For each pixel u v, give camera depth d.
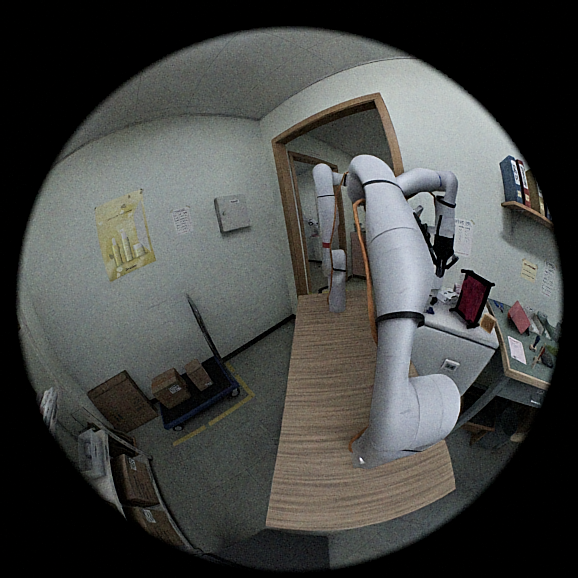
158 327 1.030
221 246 1.265
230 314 1.488
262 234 1.507
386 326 0.155
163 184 0.767
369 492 0.154
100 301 0.639
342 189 2.212
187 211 0.978
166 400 0.836
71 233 0.319
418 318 0.130
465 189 0.362
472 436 0.305
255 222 1.418
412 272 0.141
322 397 0.441
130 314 0.844
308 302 1.003
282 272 1.808
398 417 0.103
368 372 0.485
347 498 0.156
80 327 0.500
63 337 0.345
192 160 0.833
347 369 0.519
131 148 0.425
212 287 1.303
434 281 0.638
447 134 0.237
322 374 0.522
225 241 1.276
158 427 0.807
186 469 0.541
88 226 0.433
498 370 0.219
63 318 0.355
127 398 0.745
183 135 0.666
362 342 0.620
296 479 0.227
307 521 0.113
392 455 0.130
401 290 0.145
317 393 0.458
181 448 0.689
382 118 0.438
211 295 1.314
